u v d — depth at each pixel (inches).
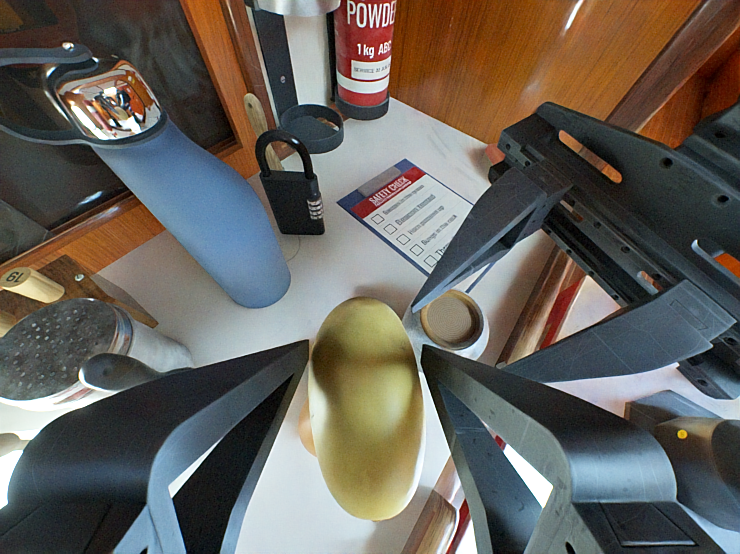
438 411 3.93
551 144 5.62
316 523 8.51
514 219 4.50
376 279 13.06
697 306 3.72
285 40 13.78
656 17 11.57
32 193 11.98
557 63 14.39
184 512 2.50
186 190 6.31
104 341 6.86
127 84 4.76
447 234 14.66
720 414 17.38
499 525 2.65
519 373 4.04
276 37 13.34
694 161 3.88
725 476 12.70
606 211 4.55
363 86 16.10
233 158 14.06
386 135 18.80
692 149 3.96
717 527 14.10
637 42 12.33
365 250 13.84
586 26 12.91
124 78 4.73
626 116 13.98
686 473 13.91
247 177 15.42
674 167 4.01
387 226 14.54
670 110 102.08
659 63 12.17
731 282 4.09
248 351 10.87
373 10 13.23
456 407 3.67
